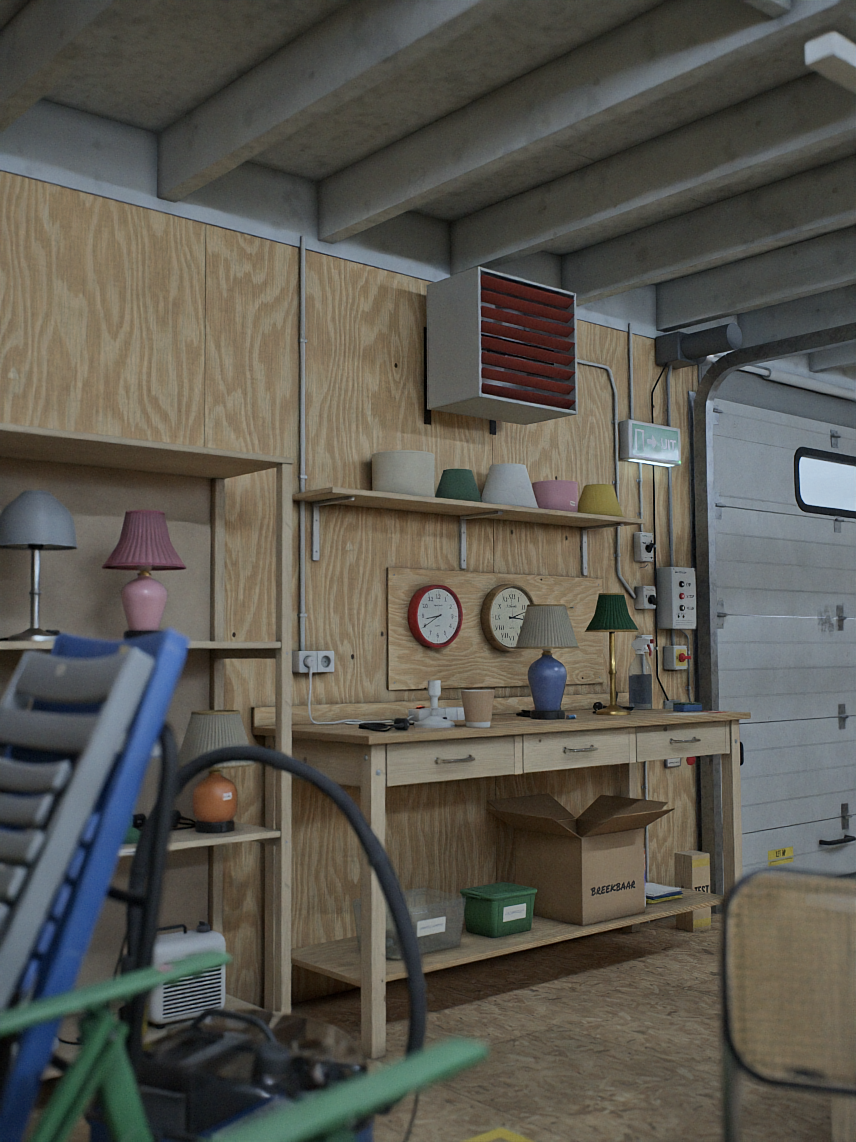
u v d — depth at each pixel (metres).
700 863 4.769
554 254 4.762
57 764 1.695
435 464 4.302
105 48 3.123
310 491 3.792
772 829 5.444
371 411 4.125
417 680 4.177
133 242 3.572
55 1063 1.816
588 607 4.771
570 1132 2.770
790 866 5.520
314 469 3.956
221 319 3.755
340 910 3.929
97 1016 1.555
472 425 4.431
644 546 4.974
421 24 2.685
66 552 3.361
